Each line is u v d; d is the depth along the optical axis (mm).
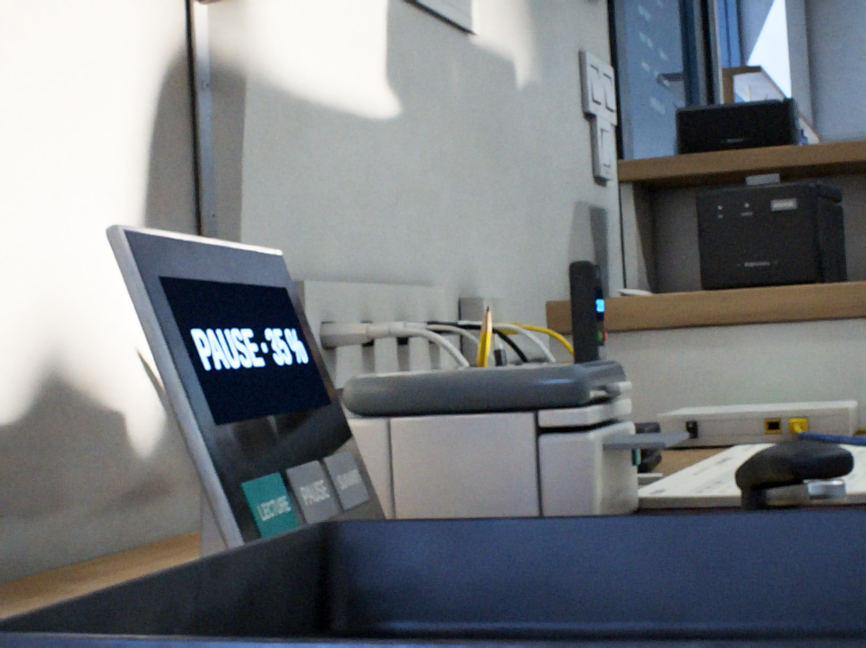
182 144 1105
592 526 597
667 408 1775
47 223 937
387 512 961
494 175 1826
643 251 2278
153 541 1038
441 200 1639
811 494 743
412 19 1582
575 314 1335
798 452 750
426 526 619
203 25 1130
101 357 988
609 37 2467
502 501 936
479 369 949
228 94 1178
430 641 360
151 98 1065
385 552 625
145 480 1033
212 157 1135
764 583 576
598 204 2326
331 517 797
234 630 551
